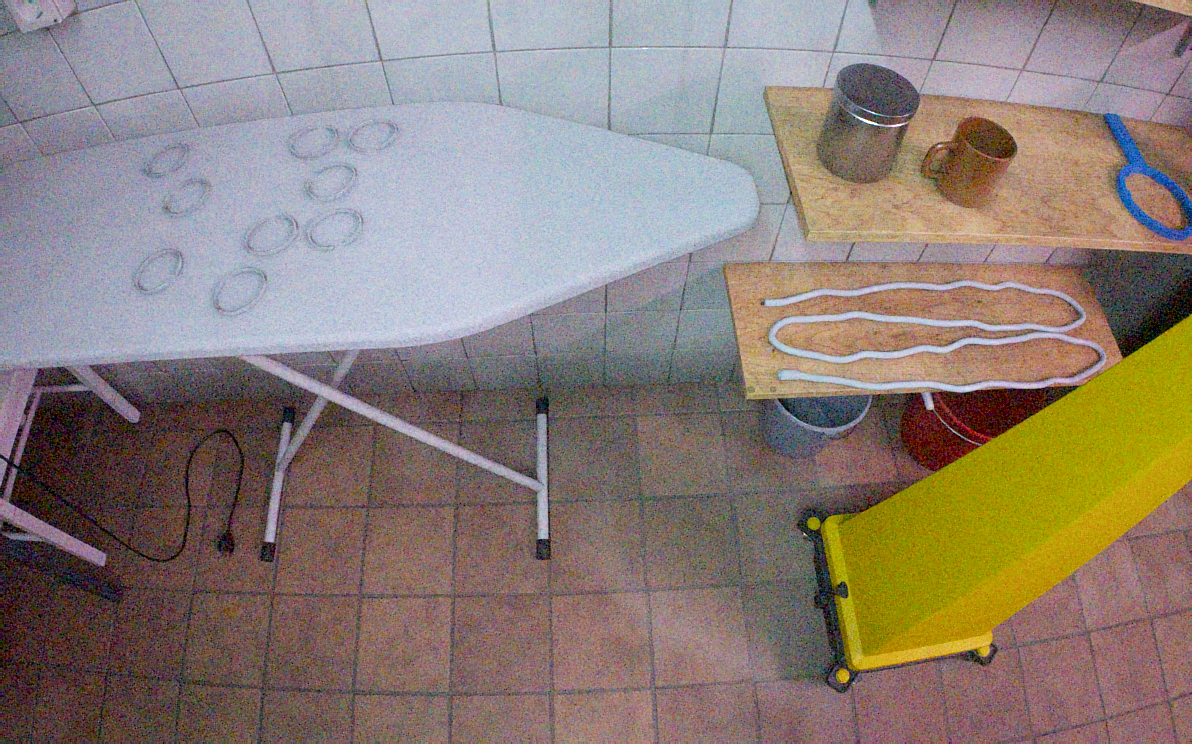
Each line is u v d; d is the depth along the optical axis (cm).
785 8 79.8
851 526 126.8
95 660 131.1
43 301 71.0
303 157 81.1
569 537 147.8
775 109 87.9
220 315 69.4
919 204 79.8
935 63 86.4
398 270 71.9
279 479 151.3
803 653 135.4
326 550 145.7
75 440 157.9
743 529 148.5
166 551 144.4
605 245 73.4
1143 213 79.3
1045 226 78.8
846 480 153.9
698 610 140.0
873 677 132.4
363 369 153.9
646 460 156.5
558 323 141.5
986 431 154.0
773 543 146.9
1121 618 135.5
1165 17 74.7
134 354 68.0
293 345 68.5
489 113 84.3
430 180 78.5
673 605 140.5
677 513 150.4
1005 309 121.3
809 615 139.2
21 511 115.5
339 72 85.3
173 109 86.7
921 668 132.9
